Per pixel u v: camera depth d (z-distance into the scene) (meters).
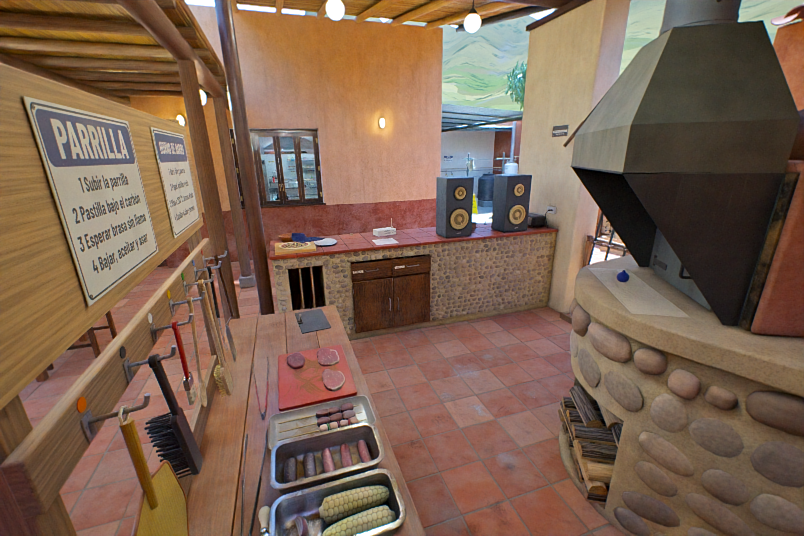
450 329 3.808
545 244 4.005
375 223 7.072
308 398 1.376
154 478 0.603
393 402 2.700
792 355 1.194
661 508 1.569
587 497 1.845
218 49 5.487
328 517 0.894
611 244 3.556
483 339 3.590
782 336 1.316
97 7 2.372
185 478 1.002
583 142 1.820
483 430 2.410
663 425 1.492
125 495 1.992
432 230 4.053
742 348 1.242
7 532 0.422
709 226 1.310
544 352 3.336
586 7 3.327
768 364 1.181
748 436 1.289
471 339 3.595
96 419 0.513
